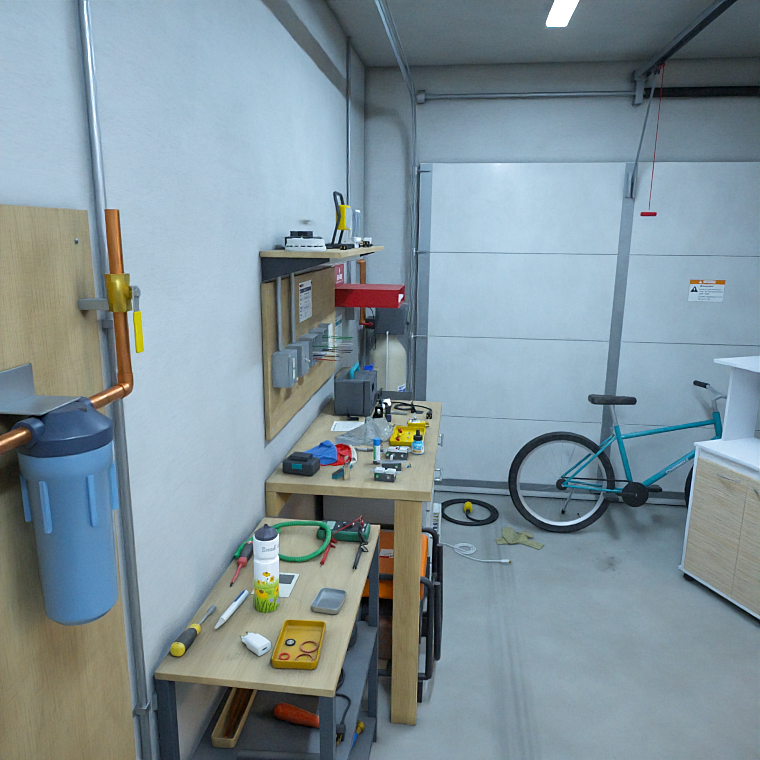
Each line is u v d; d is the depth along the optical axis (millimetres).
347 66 3291
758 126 3626
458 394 4152
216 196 1618
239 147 1769
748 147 3656
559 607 2989
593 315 3929
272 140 2067
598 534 3723
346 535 1916
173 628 1463
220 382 1694
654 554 3496
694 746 2184
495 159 3848
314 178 2664
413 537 2101
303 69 2420
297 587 1674
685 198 3715
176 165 1387
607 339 3951
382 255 4063
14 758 912
